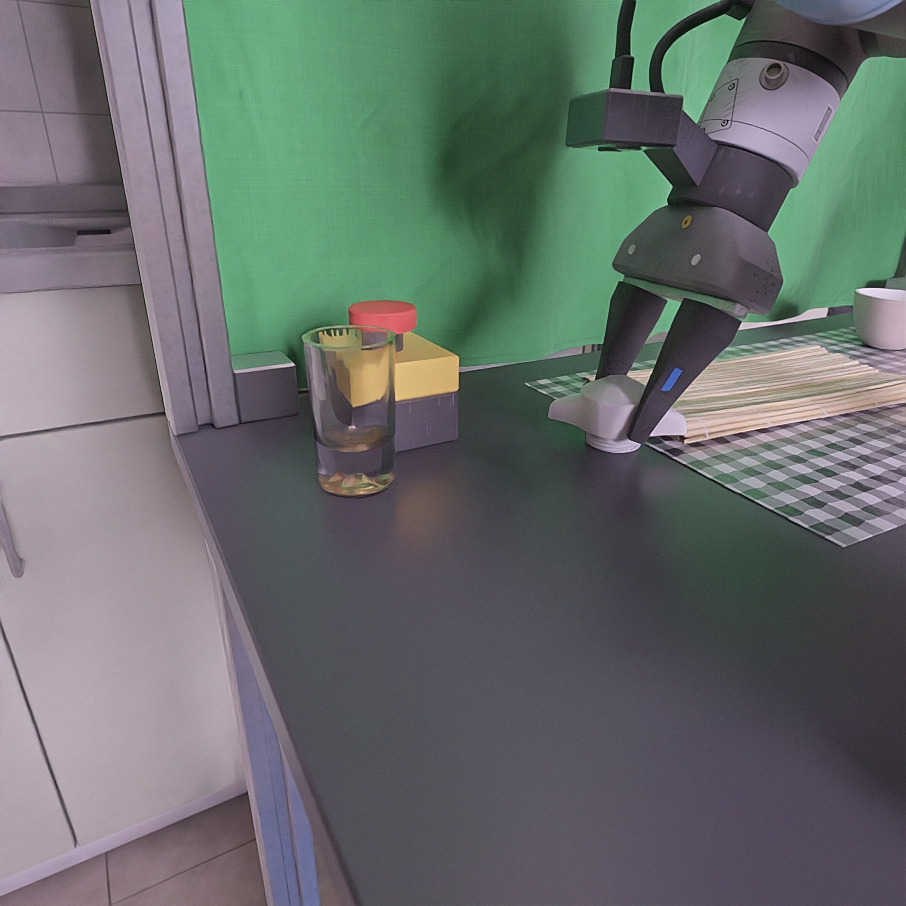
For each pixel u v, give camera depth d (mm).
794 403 437
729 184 330
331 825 168
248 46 384
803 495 337
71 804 872
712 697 210
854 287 793
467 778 181
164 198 355
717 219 327
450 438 394
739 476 356
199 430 406
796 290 713
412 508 320
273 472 354
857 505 328
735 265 313
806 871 158
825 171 665
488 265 512
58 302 651
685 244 343
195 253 364
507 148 482
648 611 249
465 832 166
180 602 840
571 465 368
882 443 401
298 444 389
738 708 206
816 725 200
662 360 349
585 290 583
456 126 465
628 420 368
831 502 330
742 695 211
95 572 771
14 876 941
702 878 157
